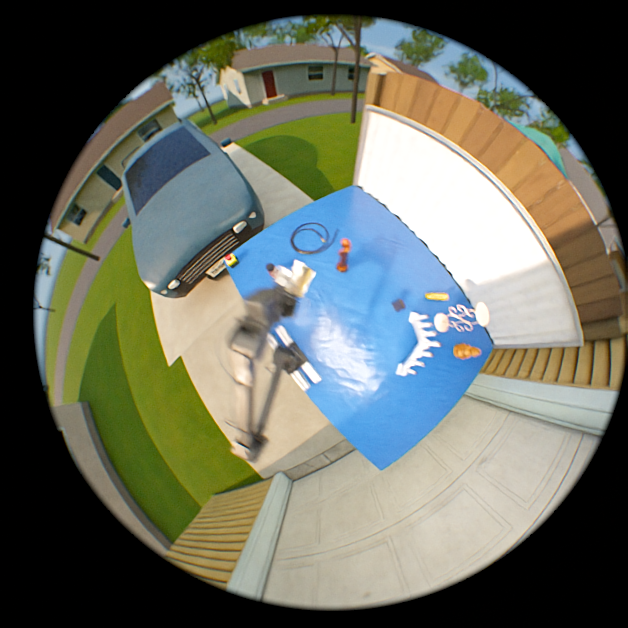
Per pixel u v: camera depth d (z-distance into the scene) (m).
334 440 1.459
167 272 1.044
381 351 0.813
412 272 0.911
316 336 0.822
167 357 1.568
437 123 0.400
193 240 1.067
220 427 1.422
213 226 1.113
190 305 1.737
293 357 0.616
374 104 0.498
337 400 0.757
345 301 0.863
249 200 1.178
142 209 0.892
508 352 0.790
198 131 0.814
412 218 0.910
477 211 0.497
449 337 0.832
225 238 1.269
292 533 0.529
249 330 0.322
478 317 0.526
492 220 0.454
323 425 1.498
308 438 1.457
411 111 0.430
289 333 0.822
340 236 0.949
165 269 1.020
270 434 1.449
